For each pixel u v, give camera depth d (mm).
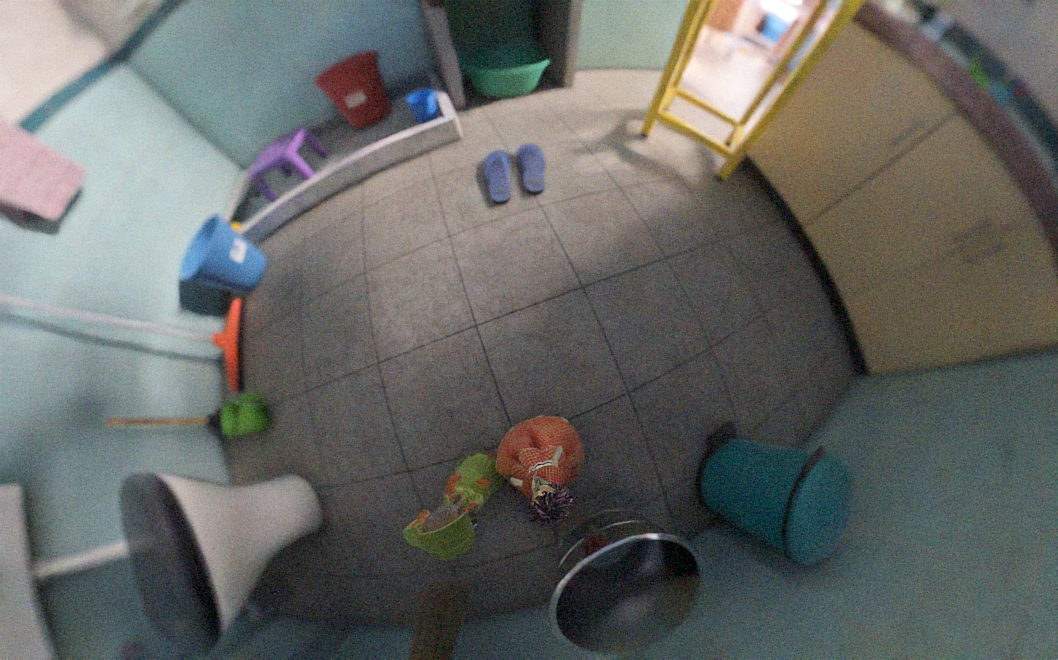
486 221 697
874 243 361
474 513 300
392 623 377
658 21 733
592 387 566
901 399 268
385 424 549
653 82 1001
